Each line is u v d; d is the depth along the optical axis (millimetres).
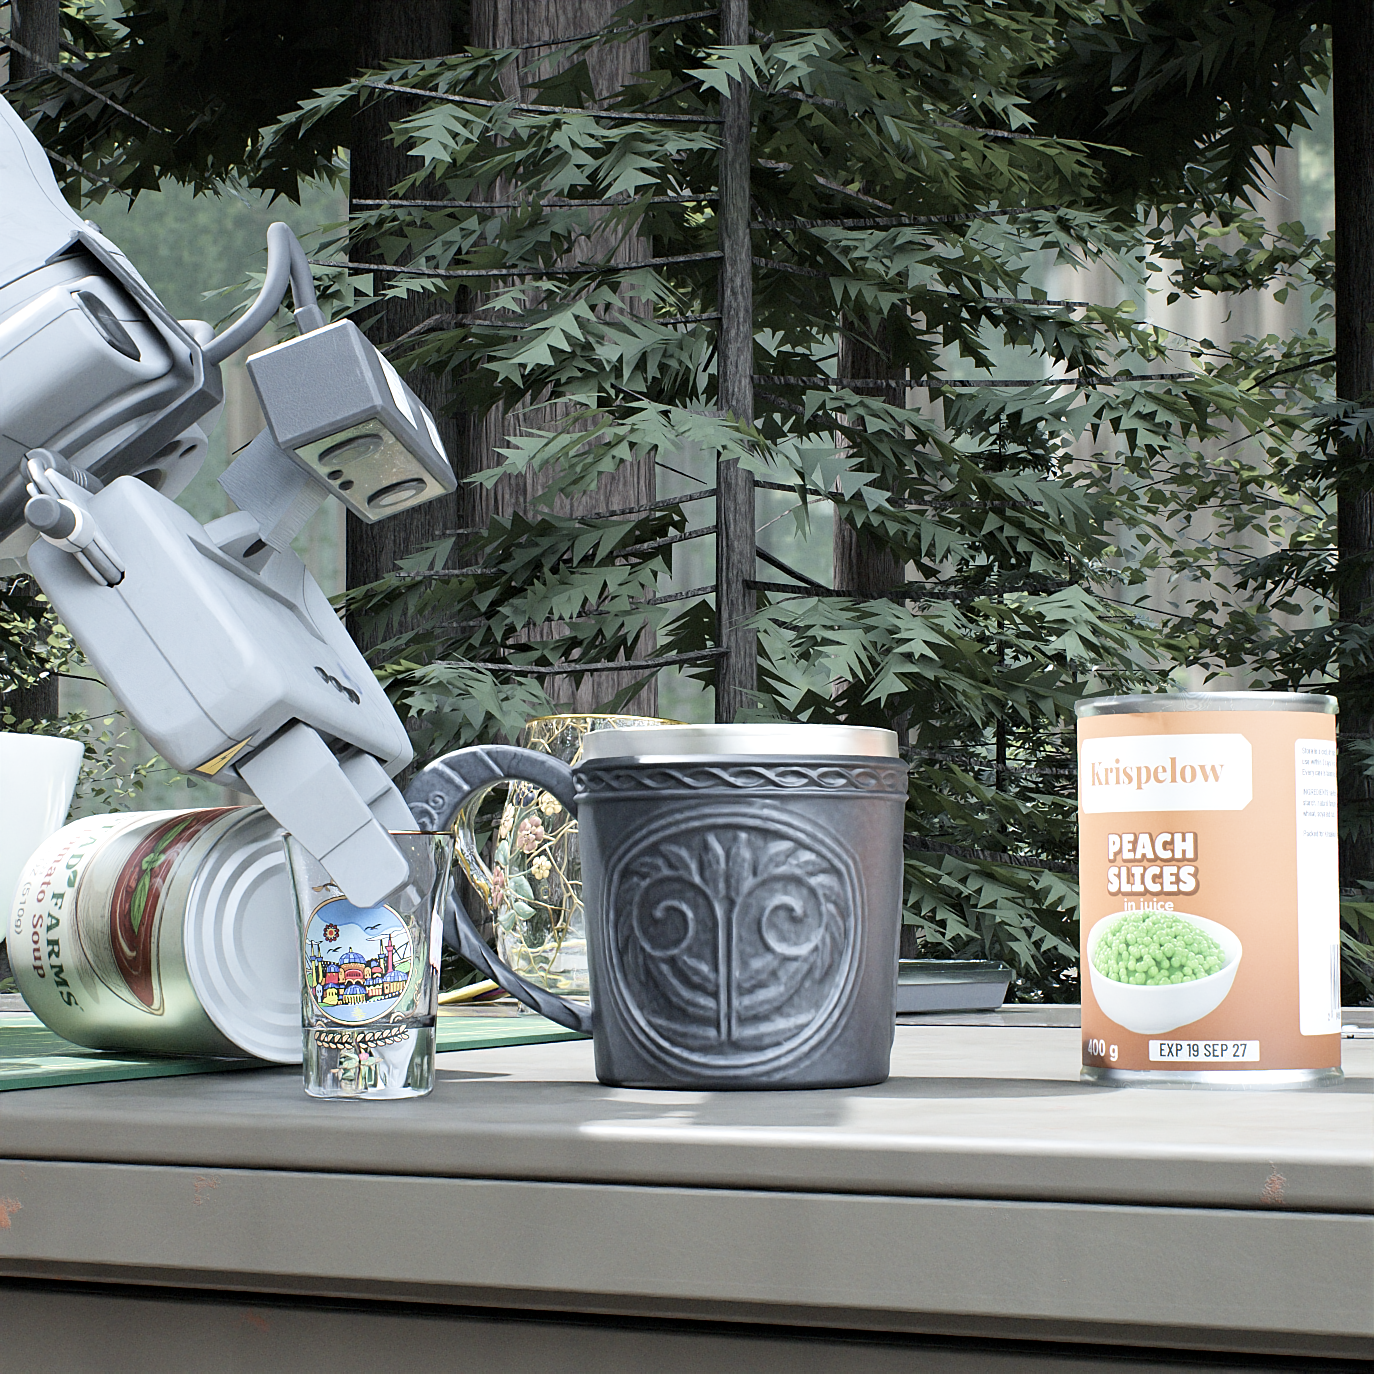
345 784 816
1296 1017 874
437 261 4592
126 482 787
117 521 780
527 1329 796
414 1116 783
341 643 952
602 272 4369
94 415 837
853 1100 835
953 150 4621
